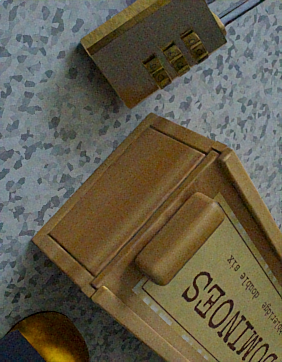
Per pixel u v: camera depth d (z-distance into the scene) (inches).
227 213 8.19
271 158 10.97
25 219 8.30
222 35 7.89
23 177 8.04
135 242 7.42
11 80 7.41
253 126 10.37
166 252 7.19
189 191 7.61
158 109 8.99
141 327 7.77
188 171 7.74
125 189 8.10
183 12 7.50
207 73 9.30
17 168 7.93
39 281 8.83
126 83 7.85
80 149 8.42
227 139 10.09
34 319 8.85
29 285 8.75
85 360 8.81
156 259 7.18
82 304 9.51
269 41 9.86
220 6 8.96
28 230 8.39
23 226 8.32
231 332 9.34
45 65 7.62
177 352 8.46
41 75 7.64
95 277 7.48
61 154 8.27
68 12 7.52
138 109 8.77
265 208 8.40
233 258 8.64
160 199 7.66
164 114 9.09
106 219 7.92
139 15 7.38
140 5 7.50
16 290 8.64
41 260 8.71
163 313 8.17
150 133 8.58
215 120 9.77
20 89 7.53
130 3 8.01
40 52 7.50
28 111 7.72
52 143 8.12
